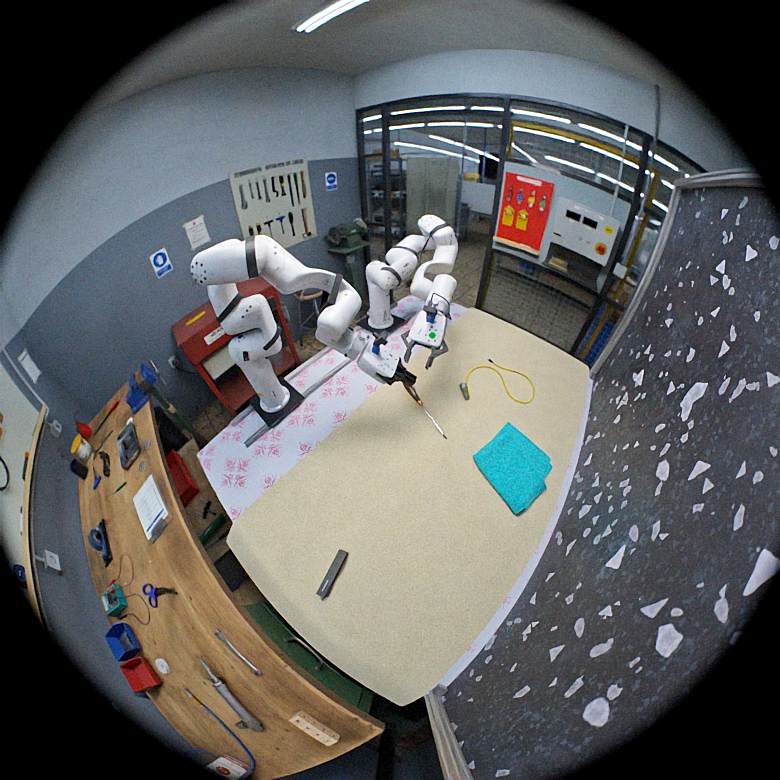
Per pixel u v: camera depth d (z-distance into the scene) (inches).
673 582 3.49
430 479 27.64
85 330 24.93
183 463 48.75
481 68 20.44
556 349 43.53
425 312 26.41
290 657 13.15
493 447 28.36
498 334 45.54
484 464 27.18
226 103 20.48
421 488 26.95
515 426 31.97
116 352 36.41
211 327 47.63
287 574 19.80
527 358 41.11
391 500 26.07
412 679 12.22
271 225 59.69
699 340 8.58
